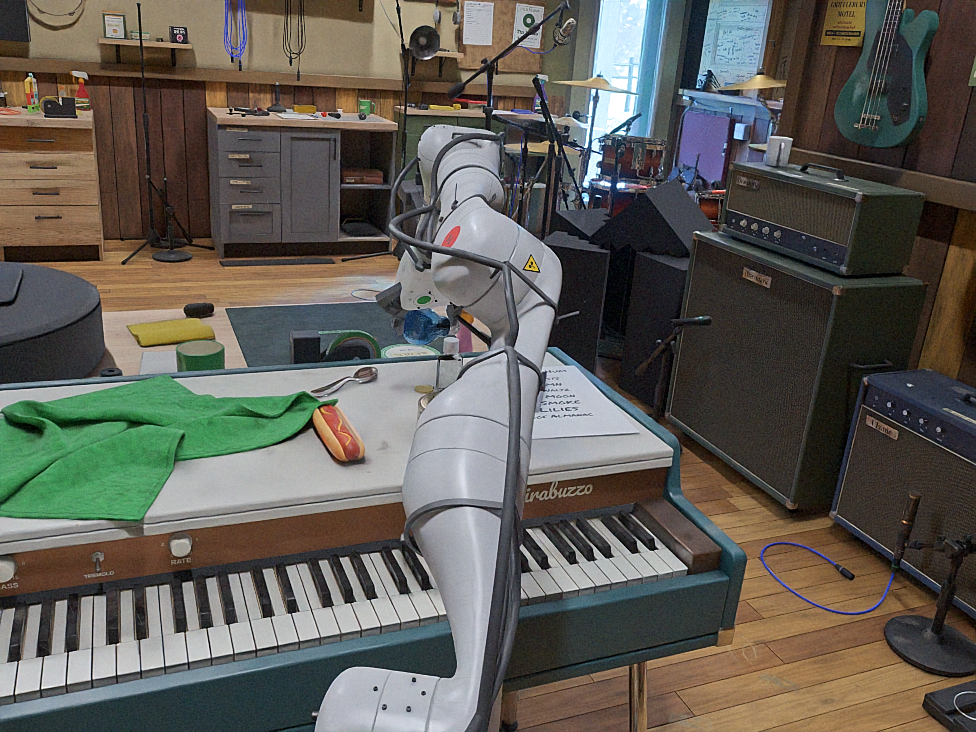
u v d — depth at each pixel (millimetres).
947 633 2284
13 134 4771
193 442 1152
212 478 1084
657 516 1243
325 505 1077
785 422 2805
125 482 1052
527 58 6316
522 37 5016
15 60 5116
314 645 981
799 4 5687
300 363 1533
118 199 5629
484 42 6158
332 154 5444
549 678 1100
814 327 2659
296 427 1215
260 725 958
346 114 5855
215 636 966
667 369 3554
